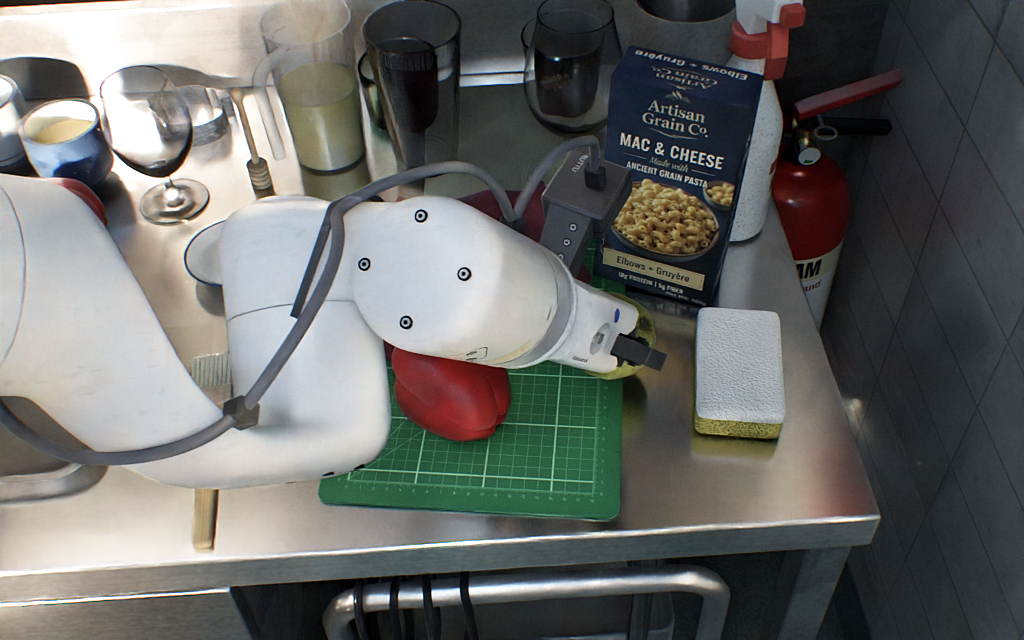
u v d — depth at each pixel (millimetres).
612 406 826
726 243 876
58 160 976
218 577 763
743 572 1614
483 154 1047
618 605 1466
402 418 824
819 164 1273
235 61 1113
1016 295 974
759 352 821
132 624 807
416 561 762
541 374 850
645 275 898
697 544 768
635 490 776
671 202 829
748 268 930
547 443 804
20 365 377
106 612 791
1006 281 991
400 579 827
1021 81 940
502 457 796
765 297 906
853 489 772
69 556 751
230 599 787
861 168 1361
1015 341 981
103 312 391
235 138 1078
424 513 768
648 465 791
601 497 770
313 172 1037
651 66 776
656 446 803
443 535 755
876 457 1372
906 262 1231
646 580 827
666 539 760
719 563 1626
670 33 975
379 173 1033
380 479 785
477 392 762
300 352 491
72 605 780
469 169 516
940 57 1105
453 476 786
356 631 1356
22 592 762
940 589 1191
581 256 651
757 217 935
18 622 794
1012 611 1020
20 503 783
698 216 829
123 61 1106
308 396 489
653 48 996
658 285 901
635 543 762
